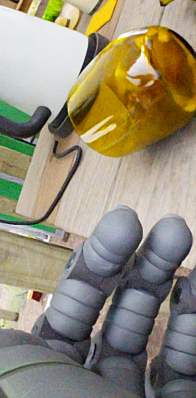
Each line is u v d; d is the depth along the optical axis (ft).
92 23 1.975
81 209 1.222
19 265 1.498
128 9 1.472
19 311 9.670
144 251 0.328
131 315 0.322
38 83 1.449
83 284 0.306
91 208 1.144
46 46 1.404
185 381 0.292
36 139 7.436
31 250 1.520
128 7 1.482
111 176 1.079
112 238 0.293
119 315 0.326
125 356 0.316
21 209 2.142
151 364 0.338
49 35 1.419
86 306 0.302
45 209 1.643
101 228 0.300
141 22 1.266
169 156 0.814
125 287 0.334
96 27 1.848
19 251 1.497
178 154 0.782
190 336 0.311
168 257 0.312
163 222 0.322
